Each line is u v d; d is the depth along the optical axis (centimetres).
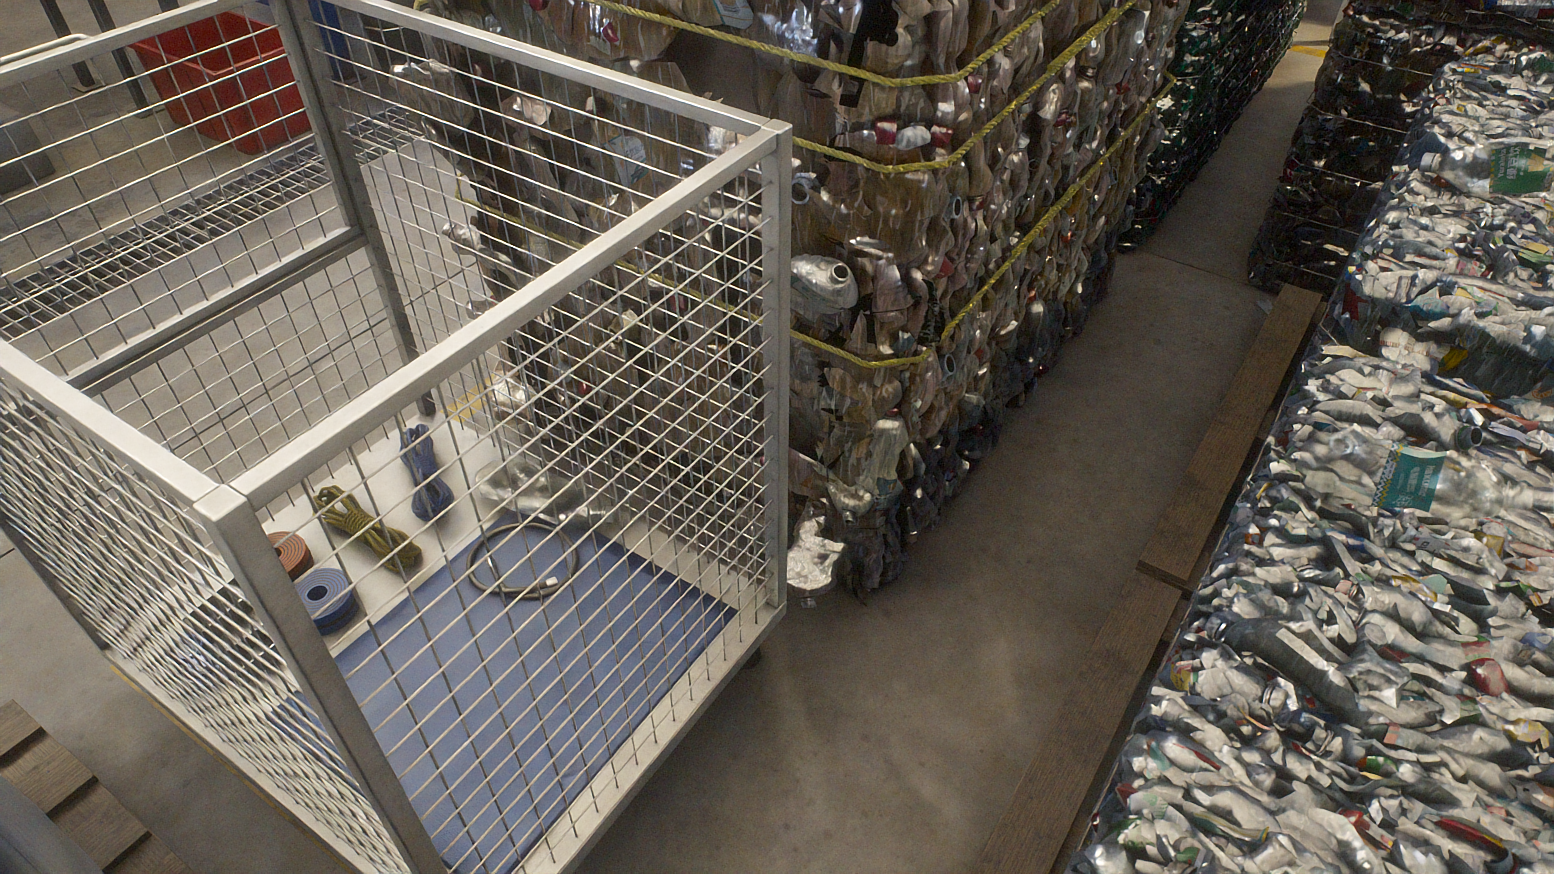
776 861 171.8
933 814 178.0
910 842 174.3
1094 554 222.1
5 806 103.2
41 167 342.2
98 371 161.2
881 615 209.8
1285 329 259.6
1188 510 212.9
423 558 196.4
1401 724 95.1
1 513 156.2
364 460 216.4
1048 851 159.1
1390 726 94.3
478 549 197.6
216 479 238.6
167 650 139.3
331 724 95.4
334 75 400.8
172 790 181.1
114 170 348.4
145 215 326.6
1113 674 183.2
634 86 131.0
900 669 200.1
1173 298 293.5
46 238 316.3
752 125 123.5
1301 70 411.6
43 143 362.9
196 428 251.7
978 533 226.5
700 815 177.8
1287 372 268.7
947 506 232.6
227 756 165.3
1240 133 370.4
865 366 165.2
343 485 210.9
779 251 133.1
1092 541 224.9
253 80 344.0
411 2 398.8
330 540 87.8
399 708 104.8
